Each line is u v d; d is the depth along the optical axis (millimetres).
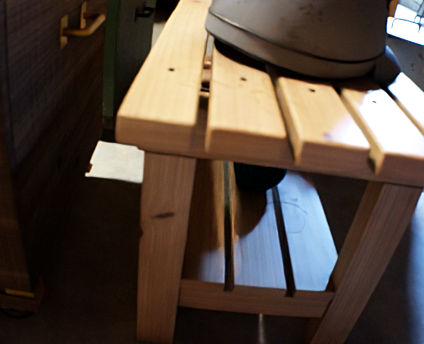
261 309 607
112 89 1094
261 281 588
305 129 355
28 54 420
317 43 452
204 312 726
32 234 503
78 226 868
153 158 467
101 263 789
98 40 789
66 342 623
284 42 451
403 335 721
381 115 416
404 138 375
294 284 592
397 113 431
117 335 655
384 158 350
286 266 856
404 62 1115
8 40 358
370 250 538
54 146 575
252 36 458
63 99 594
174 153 463
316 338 643
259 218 714
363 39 469
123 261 803
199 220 687
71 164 693
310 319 673
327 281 603
